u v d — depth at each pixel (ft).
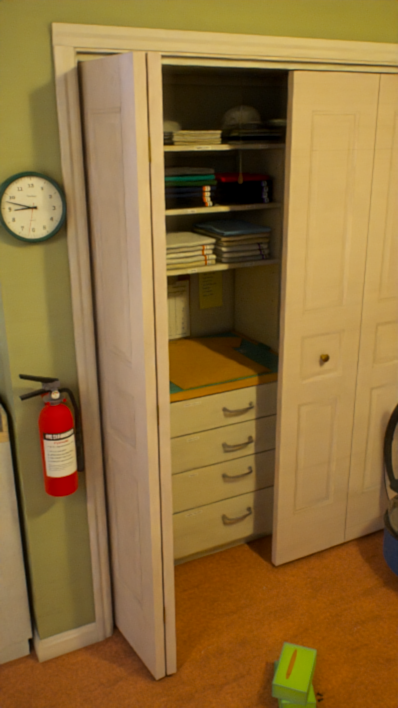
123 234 6.027
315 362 8.515
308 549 9.495
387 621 8.318
